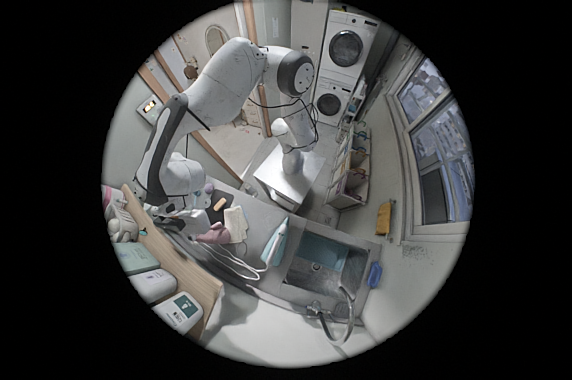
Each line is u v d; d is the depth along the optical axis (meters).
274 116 1.802
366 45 0.779
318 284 0.596
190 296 0.182
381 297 0.379
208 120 0.174
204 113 0.158
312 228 0.633
